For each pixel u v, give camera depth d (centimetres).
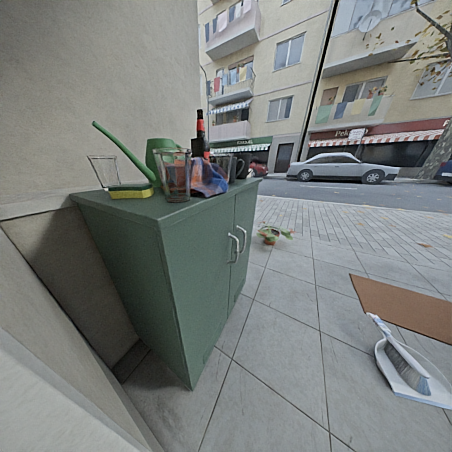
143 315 50.7
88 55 80.5
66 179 84.0
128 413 28.1
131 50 97.3
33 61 66.0
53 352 11.3
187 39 132.2
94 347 58.3
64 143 80.1
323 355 71.1
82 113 83.6
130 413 30.6
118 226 31.6
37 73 67.6
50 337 13.2
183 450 48.2
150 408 56.6
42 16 65.4
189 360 45.3
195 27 136.8
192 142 58.0
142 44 102.1
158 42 111.0
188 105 150.6
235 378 64.1
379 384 61.6
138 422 33.4
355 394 59.1
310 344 75.5
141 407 56.9
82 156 87.8
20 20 61.1
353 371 65.6
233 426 52.4
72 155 83.9
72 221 43.5
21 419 6.8
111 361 66.8
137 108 108.6
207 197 32.0
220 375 65.1
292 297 101.8
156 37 109.0
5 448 6.6
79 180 89.1
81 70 79.5
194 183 35.6
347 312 91.1
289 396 58.9
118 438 12.9
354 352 72.0
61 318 28.2
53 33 69.0
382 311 90.8
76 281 47.9
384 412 54.8
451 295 101.1
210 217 36.2
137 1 94.2
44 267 40.5
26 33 63.0
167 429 52.1
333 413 54.8
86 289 51.0
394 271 123.8
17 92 64.3
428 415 54.0
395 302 96.3
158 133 128.1
